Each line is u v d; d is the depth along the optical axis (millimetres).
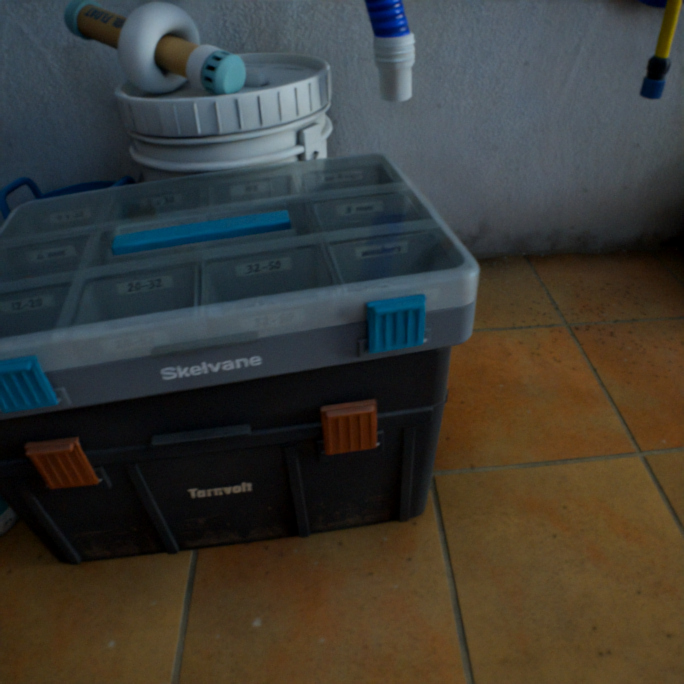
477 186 1142
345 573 653
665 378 894
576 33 951
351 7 917
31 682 552
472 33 950
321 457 582
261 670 563
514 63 985
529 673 545
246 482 603
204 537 664
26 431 505
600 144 1091
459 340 513
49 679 555
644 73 998
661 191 1160
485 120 1055
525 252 1243
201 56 697
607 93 1024
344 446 572
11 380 428
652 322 1019
